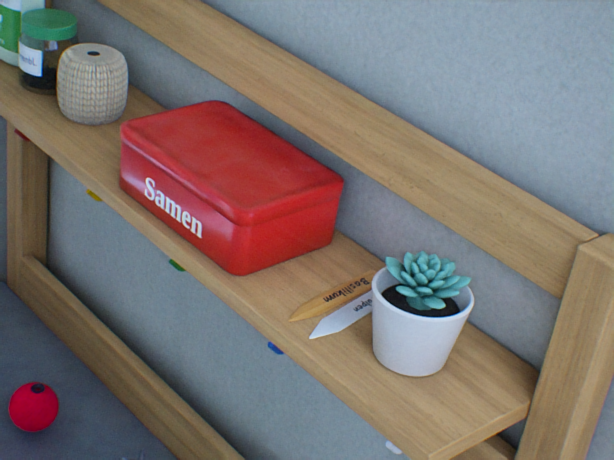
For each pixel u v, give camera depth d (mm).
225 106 1178
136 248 1460
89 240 1551
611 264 845
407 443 885
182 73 1284
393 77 1032
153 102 1324
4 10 1325
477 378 957
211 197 1025
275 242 1045
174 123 1133
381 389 928
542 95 910
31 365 1530
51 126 1240
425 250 1056
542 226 899
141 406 1456
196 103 1175
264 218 1017
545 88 906
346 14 1058
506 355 991
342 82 1085
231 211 1008
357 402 920
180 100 1300
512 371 972
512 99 934
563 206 922
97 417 1460
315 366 951
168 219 1090
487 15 932
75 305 1539
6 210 1707
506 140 950
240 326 1323
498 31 927
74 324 1543
